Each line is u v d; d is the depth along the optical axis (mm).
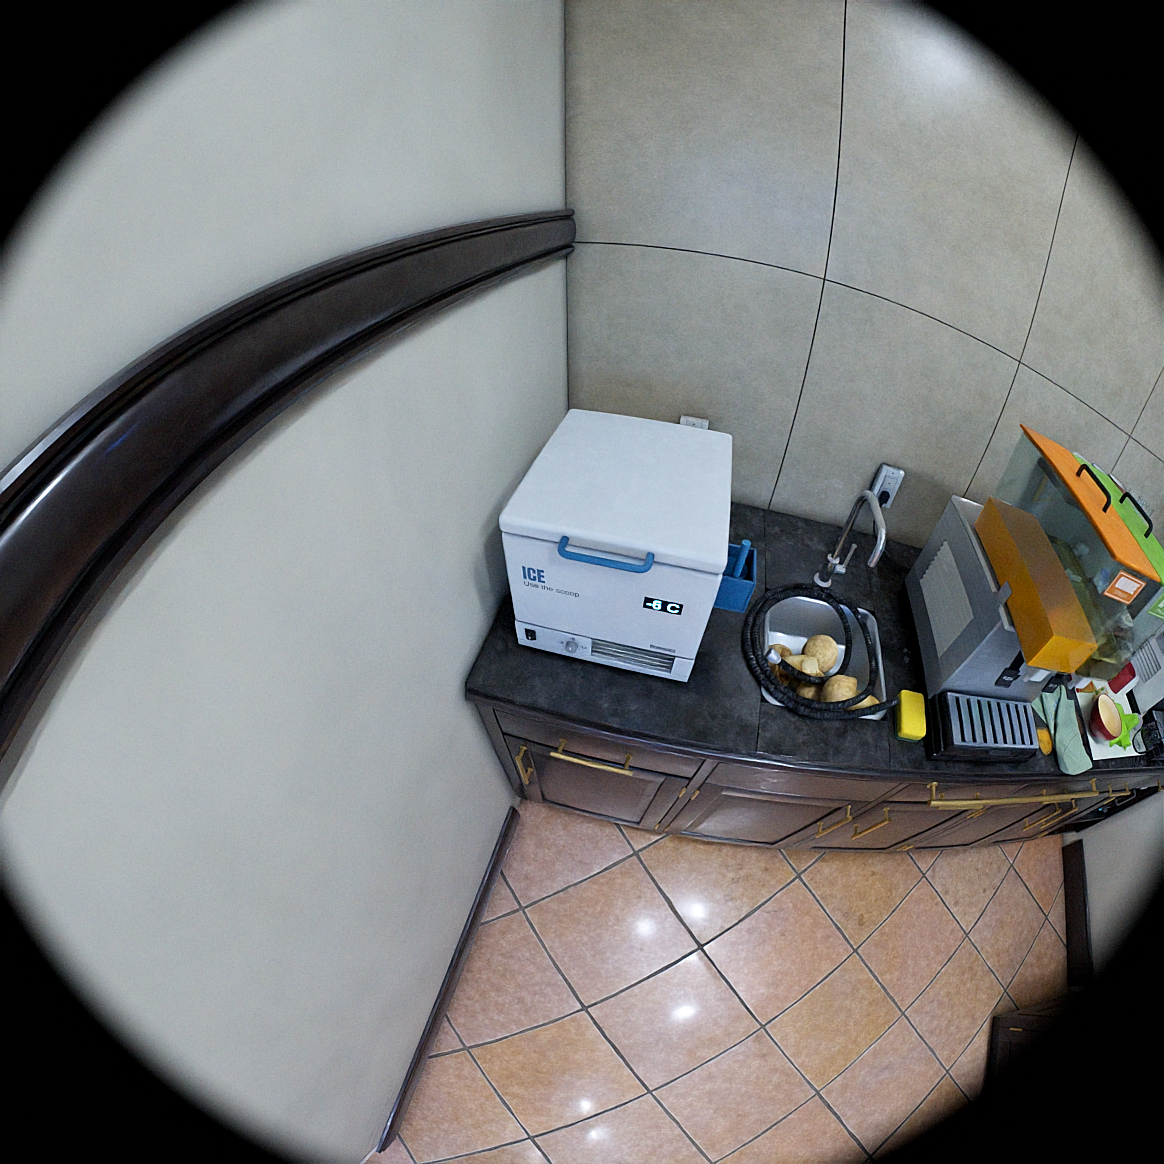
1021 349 605
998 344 635
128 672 200
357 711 522
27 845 82
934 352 738
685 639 740
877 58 297
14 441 90
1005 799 592
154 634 227
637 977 1064
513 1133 570
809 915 1155
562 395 1102
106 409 146
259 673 349
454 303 537
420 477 580
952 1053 509
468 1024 909
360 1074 433
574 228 809
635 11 370
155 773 217
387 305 383
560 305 929
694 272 829
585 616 769
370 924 560
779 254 736
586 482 714
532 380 886
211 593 284
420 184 370
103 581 165
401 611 599
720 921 1193
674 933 1177
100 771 161
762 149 570
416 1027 744
